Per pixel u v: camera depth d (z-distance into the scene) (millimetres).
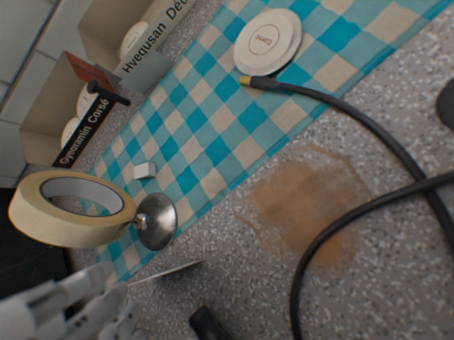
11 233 288
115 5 299
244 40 212
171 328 218
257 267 183
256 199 192
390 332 135
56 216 179
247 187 198
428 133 139
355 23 170
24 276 268
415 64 148
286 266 171
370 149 154
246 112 209
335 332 149
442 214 126
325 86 175
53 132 388
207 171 222
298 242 169
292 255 170
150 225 237
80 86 357
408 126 145
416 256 134
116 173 300
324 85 176
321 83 177
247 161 201
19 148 422
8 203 309
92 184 263
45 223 177
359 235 150
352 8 173
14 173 458
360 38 167
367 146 155
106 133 330
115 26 319
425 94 143
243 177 201
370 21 165
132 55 287
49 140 383
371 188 150
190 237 222
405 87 149
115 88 336
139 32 305
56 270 296
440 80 140
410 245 136
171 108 263
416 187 129
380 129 147
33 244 297
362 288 145
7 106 358
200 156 229
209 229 212
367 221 149
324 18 184
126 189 284
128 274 258
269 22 200
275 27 196
